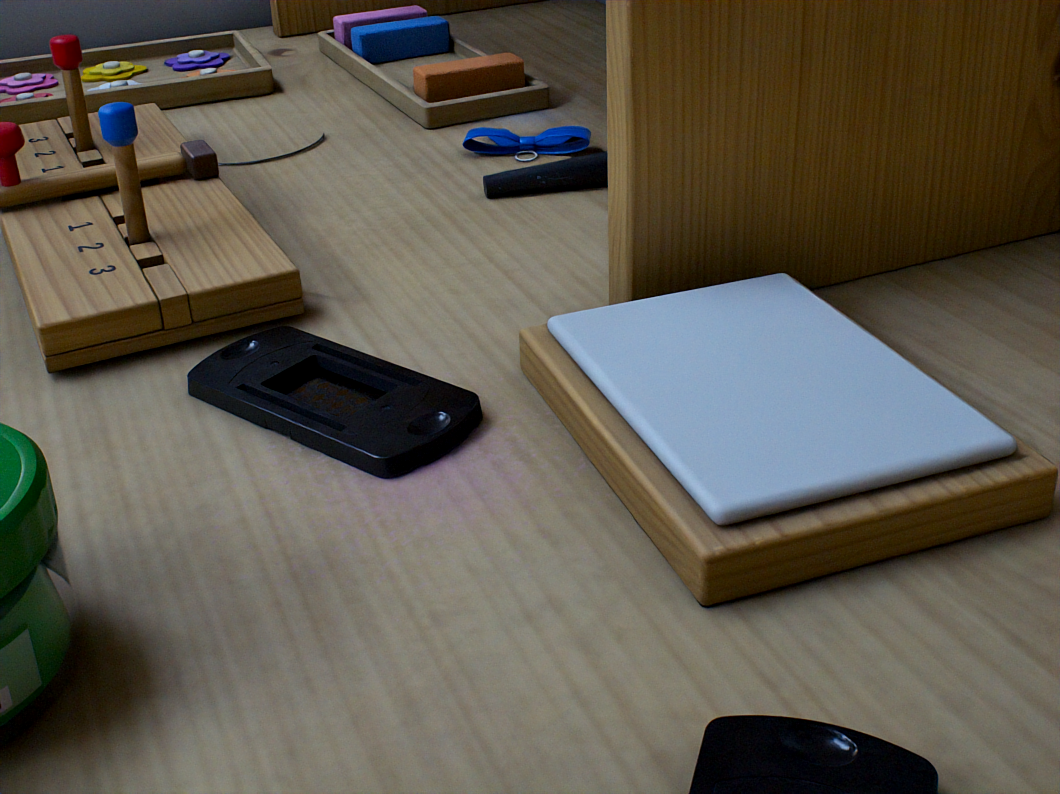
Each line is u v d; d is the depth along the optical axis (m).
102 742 0.269
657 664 0.282
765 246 0.437
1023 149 0.465
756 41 0.404
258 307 0.444
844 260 0.453
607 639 0.290
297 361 0.409
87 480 0.364
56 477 0.366
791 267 0.445
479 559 0.320
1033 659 0.277
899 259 0.463
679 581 0.308
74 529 0.341
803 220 0.439
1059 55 0.454
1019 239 0.482
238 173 0.605
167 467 0.368
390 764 0.259
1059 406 0.372
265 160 0.618
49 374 0.425
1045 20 0.446
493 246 0.506
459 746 0.262
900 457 0.313
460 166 0.598
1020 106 0.457
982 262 0.468
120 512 0.348
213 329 0.438
